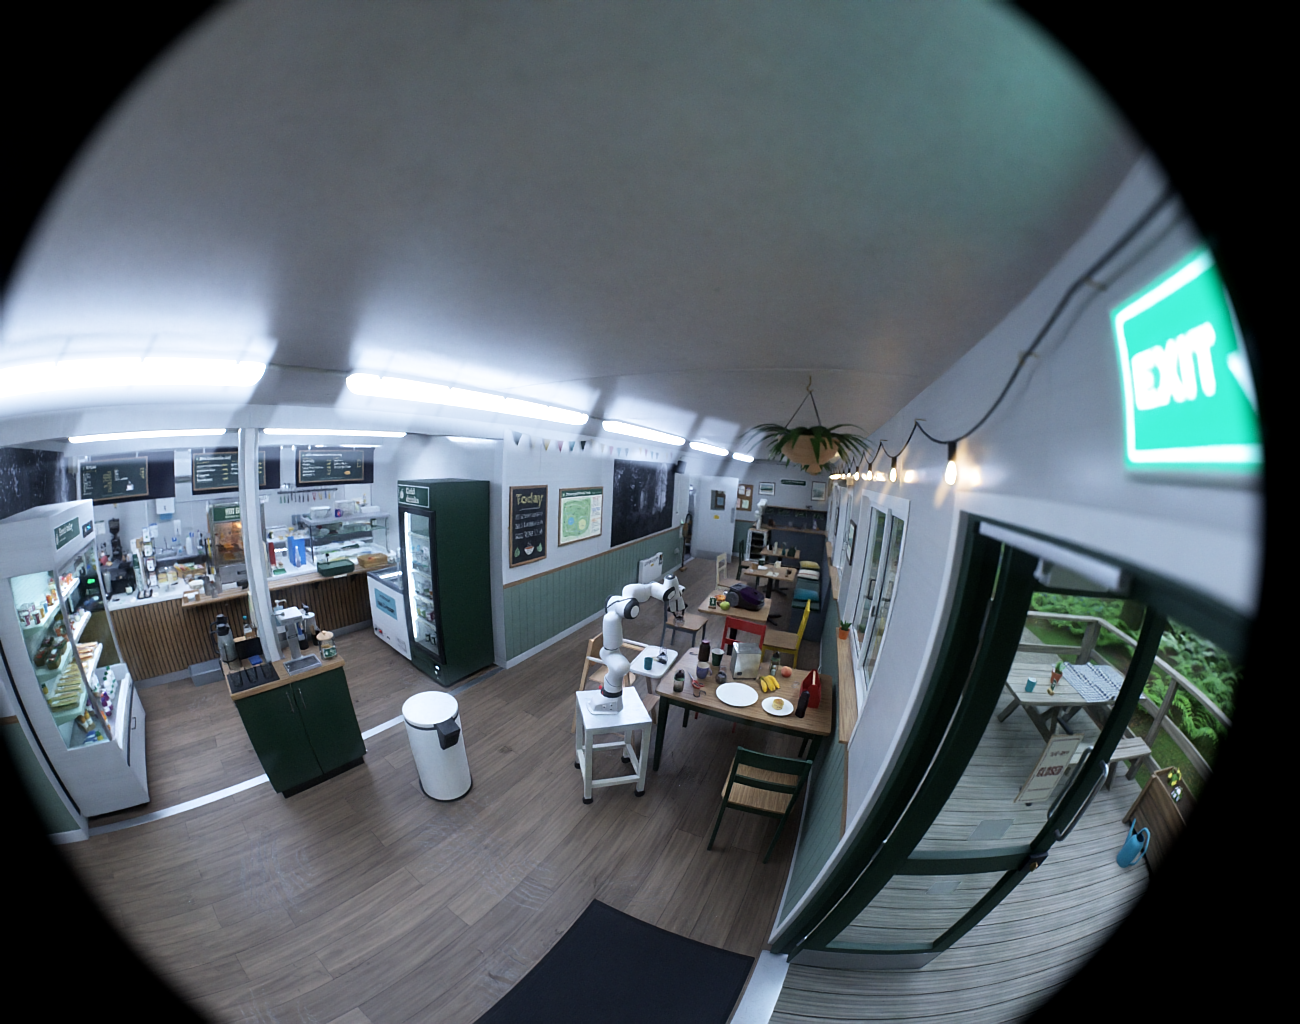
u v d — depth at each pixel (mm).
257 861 886
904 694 850
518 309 747
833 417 1827
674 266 543
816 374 1081
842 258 424
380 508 4762
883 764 807
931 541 884
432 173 292
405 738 2395
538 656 4017
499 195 355
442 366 1220
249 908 572
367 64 114
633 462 5642
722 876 1436
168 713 1498
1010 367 411
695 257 506
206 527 3752
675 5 97
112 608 1348
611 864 1554
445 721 1842
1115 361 141
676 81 180
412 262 496
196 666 2136
